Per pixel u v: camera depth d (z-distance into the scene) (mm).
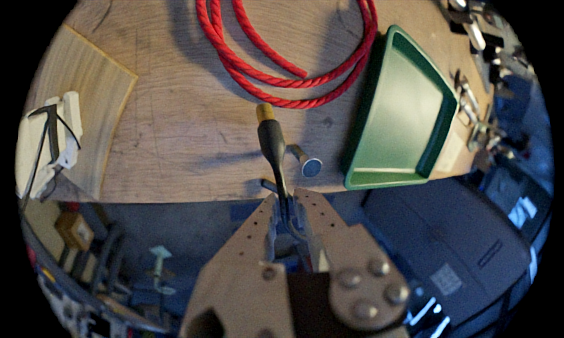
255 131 175
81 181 108
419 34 151
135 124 124
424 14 129
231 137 170
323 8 117
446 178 922
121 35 69
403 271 4359
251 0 99
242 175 199
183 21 91
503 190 2485
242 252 62
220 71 131
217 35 100
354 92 184
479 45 114
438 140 285
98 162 113
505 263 309
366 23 129
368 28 132
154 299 1962
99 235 794
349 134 216
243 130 170
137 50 87
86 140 95
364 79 177
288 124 183
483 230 571
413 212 1225
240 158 186
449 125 253
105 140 108
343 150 228
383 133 230
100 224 784
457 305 578
